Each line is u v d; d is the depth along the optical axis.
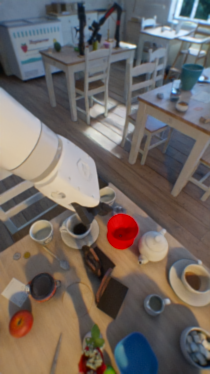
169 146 2.264
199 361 0.448
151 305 0.537
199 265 0.569
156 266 0.629
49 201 1.716
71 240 0.675
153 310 0.529
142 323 0.526
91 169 0.305
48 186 0.230
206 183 1.873
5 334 0.508
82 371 0.325
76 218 0.701
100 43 2.580
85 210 0.282
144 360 0.471
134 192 1.791
